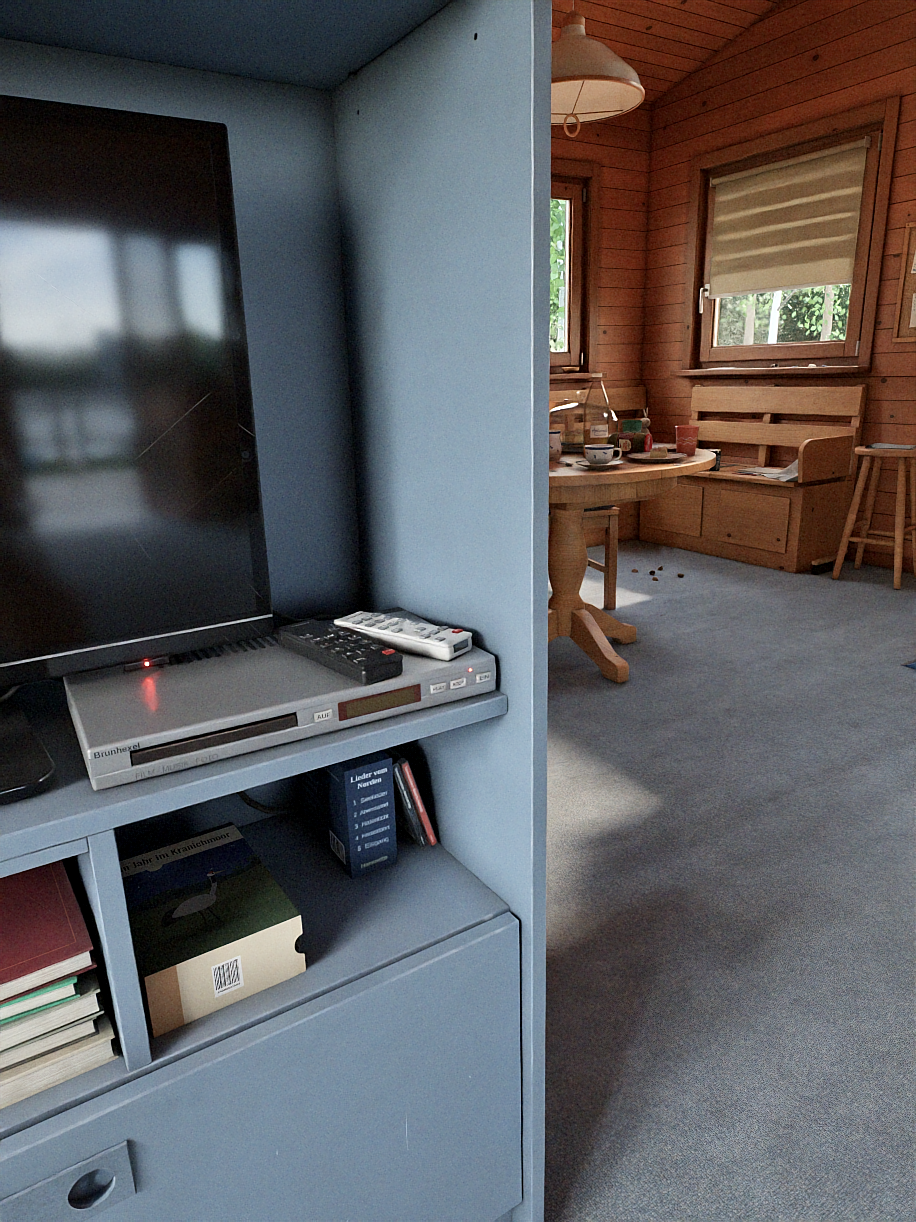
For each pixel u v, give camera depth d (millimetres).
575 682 2686
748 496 4122
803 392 4197
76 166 618
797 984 1356
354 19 687
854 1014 1290
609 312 4956
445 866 904
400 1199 813
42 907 689
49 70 727
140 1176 647
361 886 873
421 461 832
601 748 2216
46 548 667
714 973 1386
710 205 4580
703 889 1608
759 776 2040
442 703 743
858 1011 1296
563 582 2788
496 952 807
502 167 642
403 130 755
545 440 677
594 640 2730
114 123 626
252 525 756
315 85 840
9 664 671
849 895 1577
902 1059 1205
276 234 863
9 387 627
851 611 3353
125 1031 637
